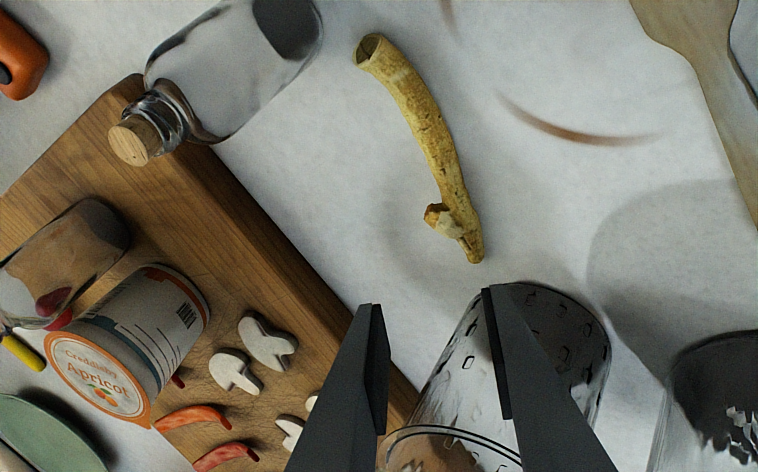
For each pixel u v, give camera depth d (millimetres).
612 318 325
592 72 259
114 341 372
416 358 405
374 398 145
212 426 522
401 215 343
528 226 314
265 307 400
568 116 273
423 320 383
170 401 527
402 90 283
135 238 414
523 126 284
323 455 123
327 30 297
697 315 304
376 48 278
